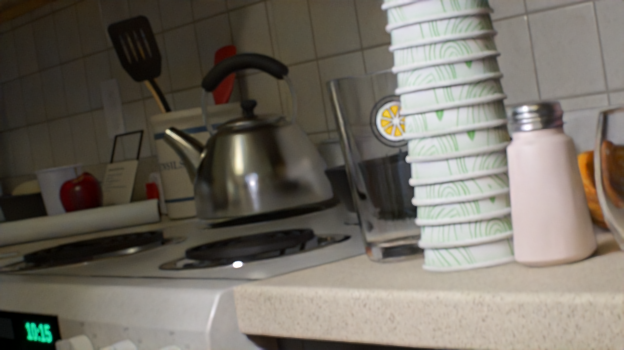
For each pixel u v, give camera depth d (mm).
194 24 2164
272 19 1977
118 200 2224
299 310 928
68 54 2568
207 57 2144
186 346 1015
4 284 1356
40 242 1935
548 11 1519
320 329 910
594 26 1464
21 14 2713
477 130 874
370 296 858
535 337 737
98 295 1160
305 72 1930
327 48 1877
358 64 1825
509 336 754
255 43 2024
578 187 830
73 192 2147
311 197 1639
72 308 1193
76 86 2560
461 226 877
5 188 2899
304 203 1631
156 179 2119
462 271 877
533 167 825
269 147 1631
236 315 1003
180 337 1020
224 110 1934
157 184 2119
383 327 851
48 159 2723
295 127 1674
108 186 2287
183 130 1921
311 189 1641
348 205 1379
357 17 1812
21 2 2679
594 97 1482
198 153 1711
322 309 904
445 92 872
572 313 710
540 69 1544
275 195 1615
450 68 870
